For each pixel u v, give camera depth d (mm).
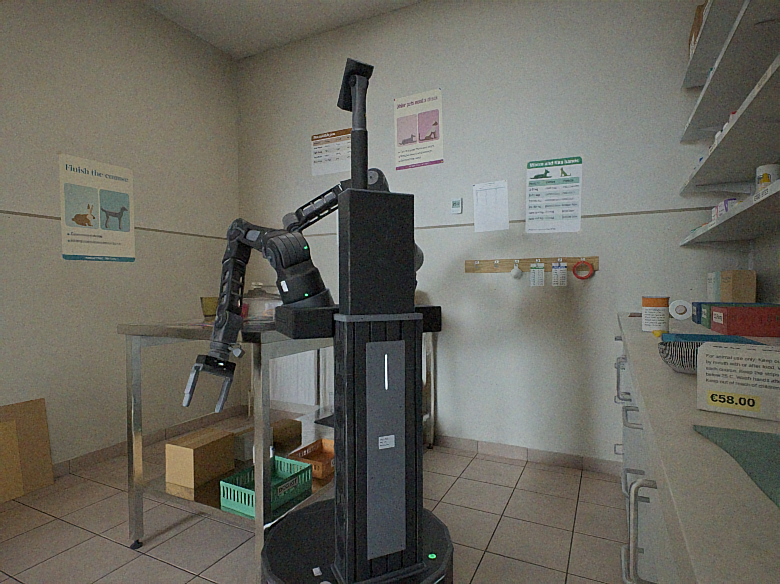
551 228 2536
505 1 2626
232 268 1462
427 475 2425
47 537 1839
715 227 1525
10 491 2168
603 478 2376
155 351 2955
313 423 2585
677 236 2266
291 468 1909
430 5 2837
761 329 1202
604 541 1791
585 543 1778
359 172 1308
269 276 3478
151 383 2931
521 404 2632
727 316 1232
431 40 2839
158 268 2972
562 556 1693
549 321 2552
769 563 224
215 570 1620
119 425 2740
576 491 2228
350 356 1130
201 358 1319
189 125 3187
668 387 611
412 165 2914
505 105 2639
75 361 2513
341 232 1190
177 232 3102
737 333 1223
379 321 1162
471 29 2721
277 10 2951
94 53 2598
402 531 1198
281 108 3392
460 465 2558
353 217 1143
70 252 2486
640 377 678
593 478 2379
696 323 1629
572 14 2465
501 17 2639
